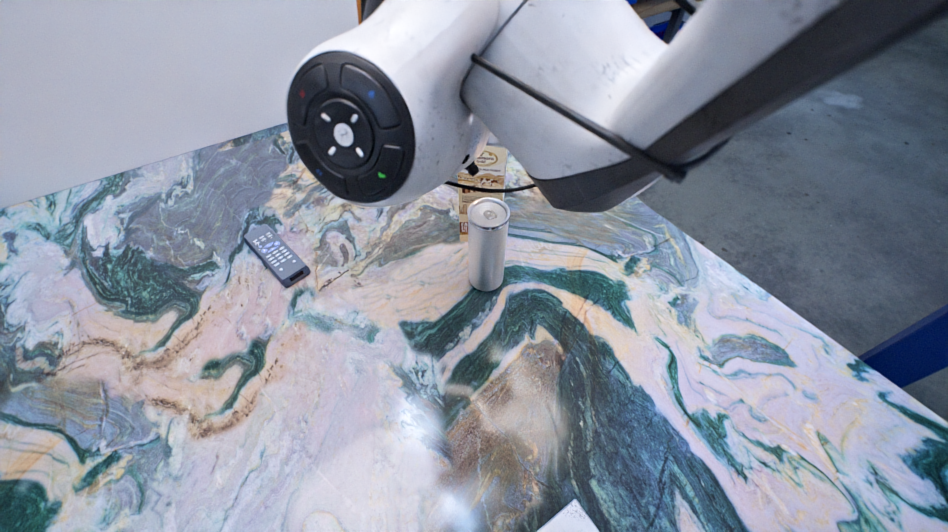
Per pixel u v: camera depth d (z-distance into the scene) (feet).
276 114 3.114
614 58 0.593
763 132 7.282
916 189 6.242
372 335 1.953
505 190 1.155
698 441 1.633
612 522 1.454
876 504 1.489
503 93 0.647
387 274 2.198
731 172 6.526
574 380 1.802
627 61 0.595
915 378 3.137
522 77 0.617
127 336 1.951
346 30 3.004
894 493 1.512
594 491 1.518
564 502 1.495
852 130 7.321
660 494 1.511
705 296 2.099
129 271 2.215
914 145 7.009
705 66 0.343
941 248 5.442
